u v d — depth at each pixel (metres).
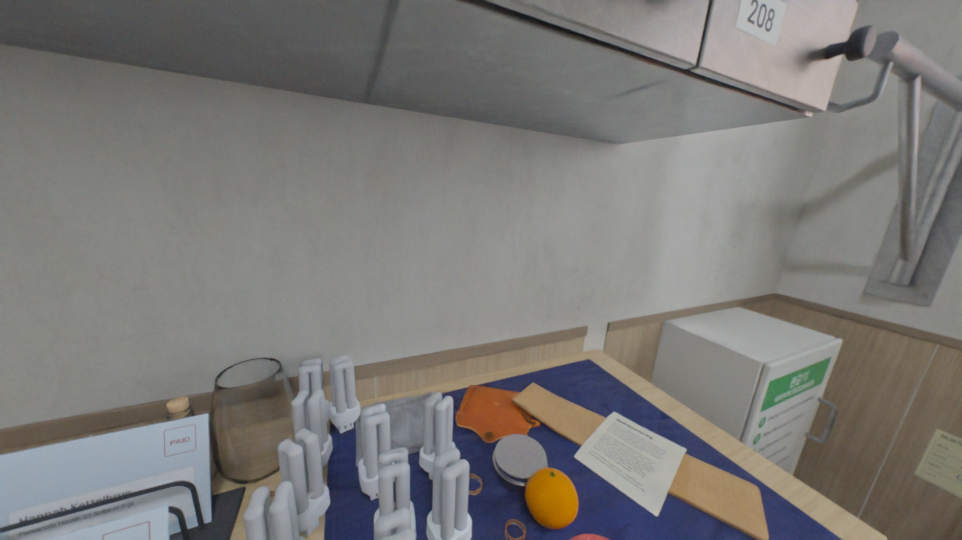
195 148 0.320
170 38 0.225
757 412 0.585
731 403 0.620
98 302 0.318
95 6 0.187
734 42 0.235
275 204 0.360
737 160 0.711
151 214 0.318
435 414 0.318
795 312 0.919
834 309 0.843
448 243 0.463
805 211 0.889
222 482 0.330
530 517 0.311
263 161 0.346
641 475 0.361
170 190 0.320
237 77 0.304
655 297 0.709
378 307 0.442
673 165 0.626
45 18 0.206
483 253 0.492
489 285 0.512
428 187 0.430
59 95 0.275
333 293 0.412
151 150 0.307
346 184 0.386
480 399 0.470
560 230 0.546
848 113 0.806
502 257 0.509
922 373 0.722
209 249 0.345
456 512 0.259
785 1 0.247
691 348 0.686
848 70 0.802
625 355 0.712
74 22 0.209
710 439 0.429
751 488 0.353
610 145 0.546
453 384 0.517
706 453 0.404
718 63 0.233
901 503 0.761
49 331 0.308
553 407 0.463
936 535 0.718
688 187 0.662
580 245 0.574
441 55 0.225
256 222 0.357
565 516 0.285
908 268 0.702
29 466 0.243
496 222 0.488
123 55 0.264
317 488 0.281
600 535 0.299
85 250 0.305
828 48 0.286
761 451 0.645
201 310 0.356
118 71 0.285
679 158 0.628
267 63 0.262
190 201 0.328
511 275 0.525
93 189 0.297
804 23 0.264
